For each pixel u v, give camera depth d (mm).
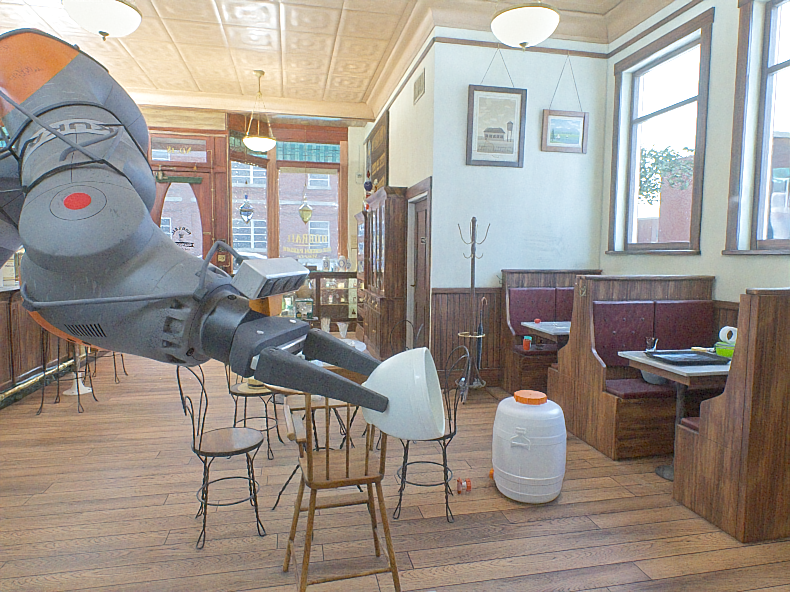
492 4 4799
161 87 7356
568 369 3955
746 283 3691
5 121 604
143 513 2669
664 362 3043
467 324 5184
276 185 9402
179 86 7299
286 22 5242
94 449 3524
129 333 434
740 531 2447
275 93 7607
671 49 4476
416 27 5225
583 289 3717
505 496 2895
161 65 6495
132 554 2307
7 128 605
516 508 2759
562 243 5337
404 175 6234
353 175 9558
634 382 3653
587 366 3701
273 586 2095
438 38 4869
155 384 5264
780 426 2429
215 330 434
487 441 3745
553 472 2764
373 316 6669
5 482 3011
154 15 5106
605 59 5272
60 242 404
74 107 588
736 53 3760
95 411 4359
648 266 4700
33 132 568
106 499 2816
